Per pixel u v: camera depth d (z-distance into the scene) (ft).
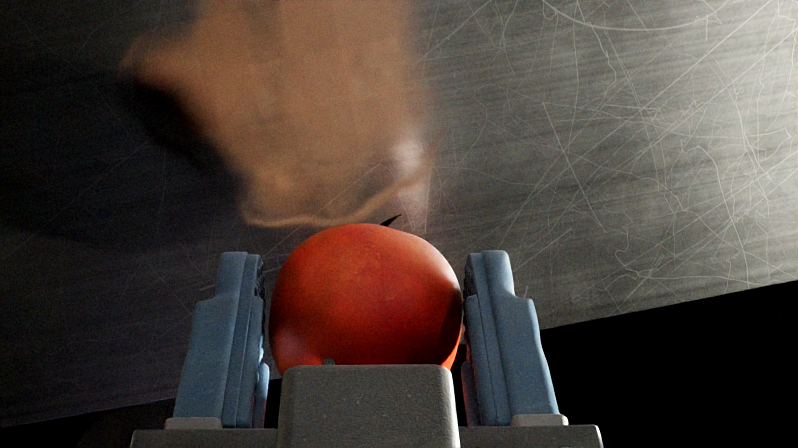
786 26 1.122
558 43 1.111
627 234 1.216
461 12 1.089
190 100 1.105
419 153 1.153
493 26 1.098
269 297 1.215
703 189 1.199
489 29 1.099
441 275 0.937
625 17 1.104
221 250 1.184
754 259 1.245
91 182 1.137
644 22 1.108
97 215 1.154
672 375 4.891
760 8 1.111
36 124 1.104
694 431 5.045
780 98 1.158
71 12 1.056
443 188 1.173
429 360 0.916
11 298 1.189
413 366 0.636
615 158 1.174
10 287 1.183
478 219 1.193
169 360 1.240
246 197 1.159
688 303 4.727
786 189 1.208
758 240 1.234
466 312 0.866
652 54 1.124
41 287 1.186
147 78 1.091
